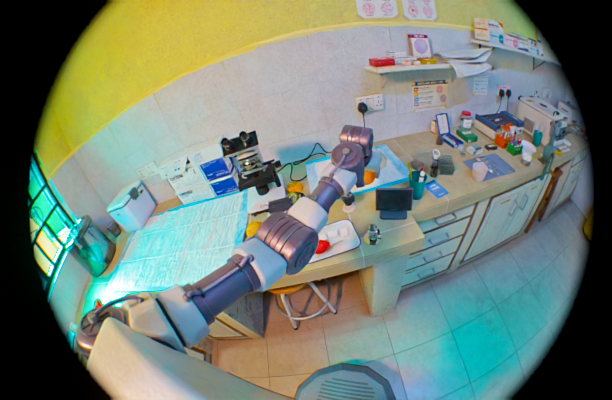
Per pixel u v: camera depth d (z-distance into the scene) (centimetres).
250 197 93.7
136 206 102.6
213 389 9.5
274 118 104.5
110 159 97.7
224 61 82.2
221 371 18.7
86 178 99.0
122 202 92.1
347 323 128.1
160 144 101.0
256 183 80.7
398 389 86.2
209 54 79.1
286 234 37.4
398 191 72.1
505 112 102.1
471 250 118.9
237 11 68.8
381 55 89.0
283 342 125.5
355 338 118.9
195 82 85.4
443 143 104.8
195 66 81.2
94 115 78.4
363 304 136.1
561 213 122.5
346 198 78.8
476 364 79.3
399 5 72.2
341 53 87.4
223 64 83.0
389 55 85.1
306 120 107.6
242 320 110.8
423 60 80.0
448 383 78.0
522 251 120.4
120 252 94.4
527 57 81.1
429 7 71.1
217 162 102.5
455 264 126.4
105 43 55.9
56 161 69.6
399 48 86.7
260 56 83.9
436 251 107.8
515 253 122.3
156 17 59.4
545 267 99.8
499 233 114.2
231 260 32.5
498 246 129.9
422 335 107.9
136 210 102.1
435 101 106.5
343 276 156.3
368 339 116.3
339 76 94.8
